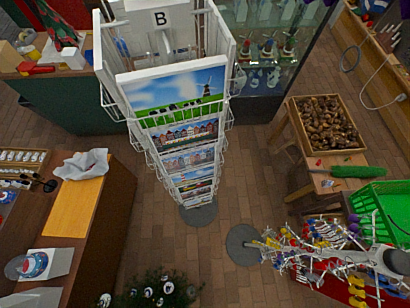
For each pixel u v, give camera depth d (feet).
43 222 3.584
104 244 4.128
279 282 5.001
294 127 4.804
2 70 4.320
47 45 4.829
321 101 4.944
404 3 0.370
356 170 4.006
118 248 4.808
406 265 1.058
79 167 3.989
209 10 0.917
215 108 1.029
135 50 1.293
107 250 4.269
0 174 3.878
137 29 0.791
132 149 6.781
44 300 2.764
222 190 6.114
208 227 5.619
